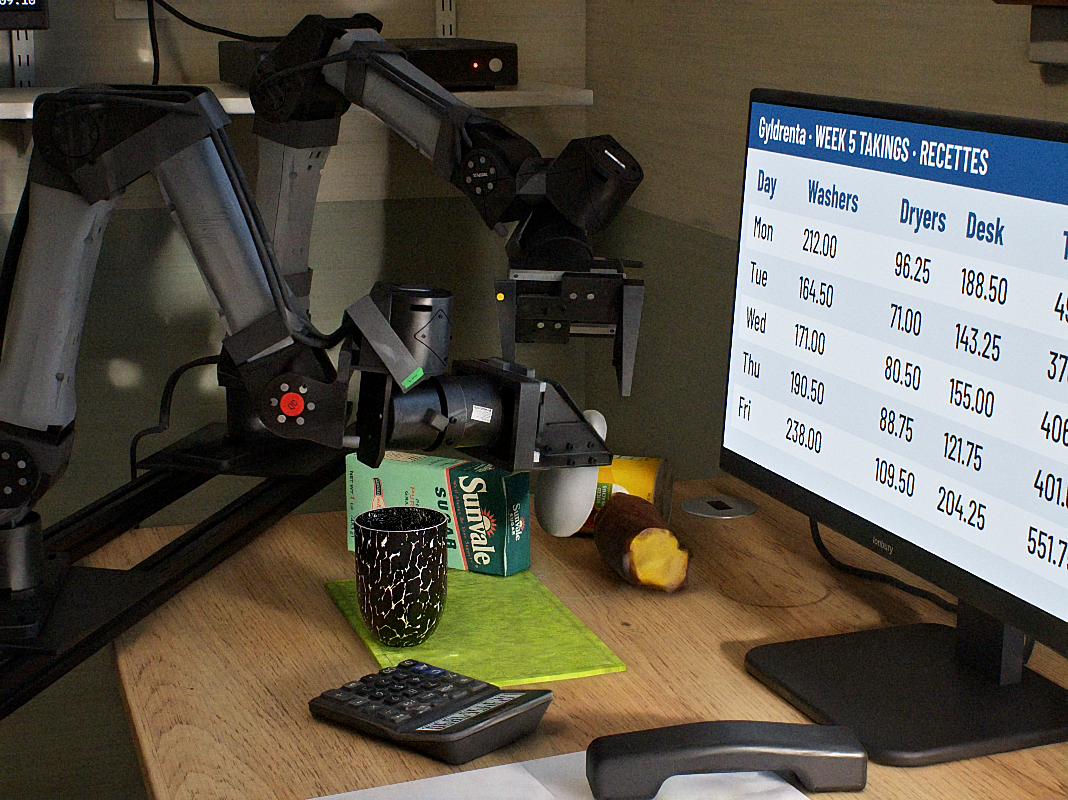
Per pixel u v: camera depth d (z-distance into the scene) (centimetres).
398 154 256.2
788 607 158.1
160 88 143.4
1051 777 124.5
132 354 250.8
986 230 122.5
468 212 260.9
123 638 151.1
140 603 155.6
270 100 182.1
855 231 137.9
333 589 161.7
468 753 126.4
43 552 149.0
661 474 175.9
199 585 164.2
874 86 182.0
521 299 162.5
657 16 234.7
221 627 153.6
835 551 173.5
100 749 260.8
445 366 144.2
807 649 144.8
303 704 137.3
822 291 142.5
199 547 165.4
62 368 143.1
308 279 191.6
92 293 247.6
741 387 155.1
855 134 137.7
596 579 165.6
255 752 128.8
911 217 130.8
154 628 153.4
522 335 164.7
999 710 132.7
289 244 188.1
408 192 257.7
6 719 255.9
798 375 146.1
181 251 250.0
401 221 258.3
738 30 211.6
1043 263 116.9
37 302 141.3
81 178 137.6
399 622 145.3
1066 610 115.1
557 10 258.8
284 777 124.8
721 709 136.2
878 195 134.8
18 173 241.6
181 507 257.2
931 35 171.0
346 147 253.8
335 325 258.5
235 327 141.7
